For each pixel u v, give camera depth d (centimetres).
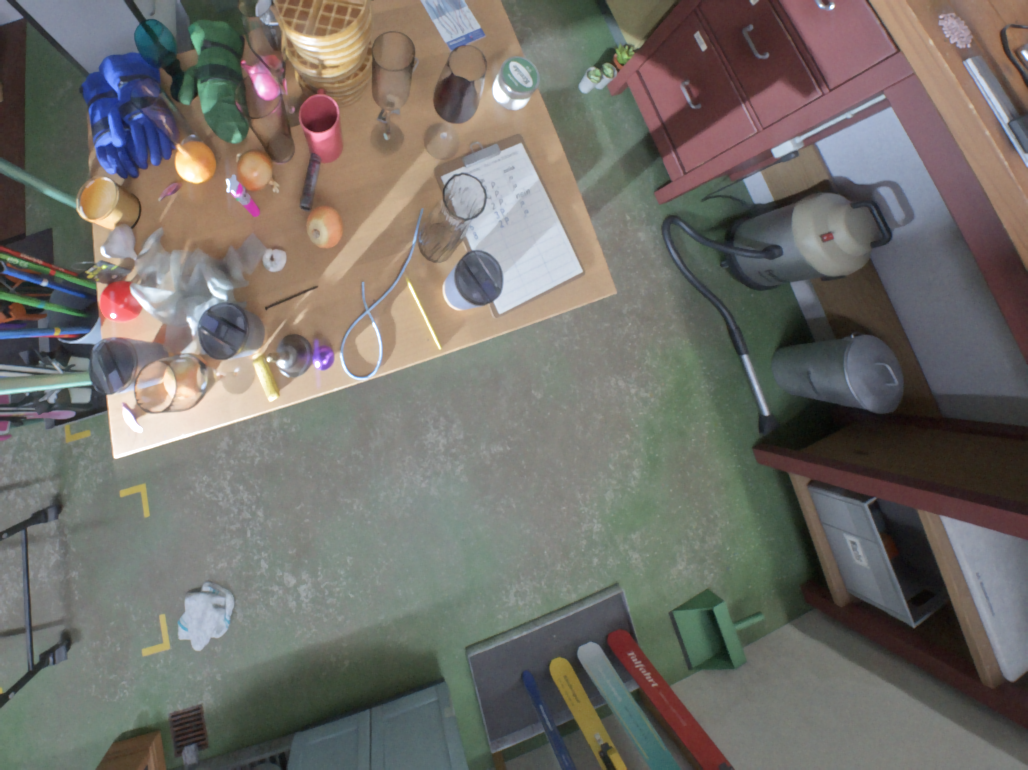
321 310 61.7
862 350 106.5
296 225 64.8
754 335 135.9
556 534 121.8
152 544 120.8
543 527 122.3
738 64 104.1
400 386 132.4
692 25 114.8
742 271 132.5
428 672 113.0
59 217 145.7
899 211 103.3
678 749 94.4
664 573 118.7
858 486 94.8
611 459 126.8
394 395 131.7
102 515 122.5
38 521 114.3
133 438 57.3
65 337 76.8
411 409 130.7
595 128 154.6
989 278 64.9
